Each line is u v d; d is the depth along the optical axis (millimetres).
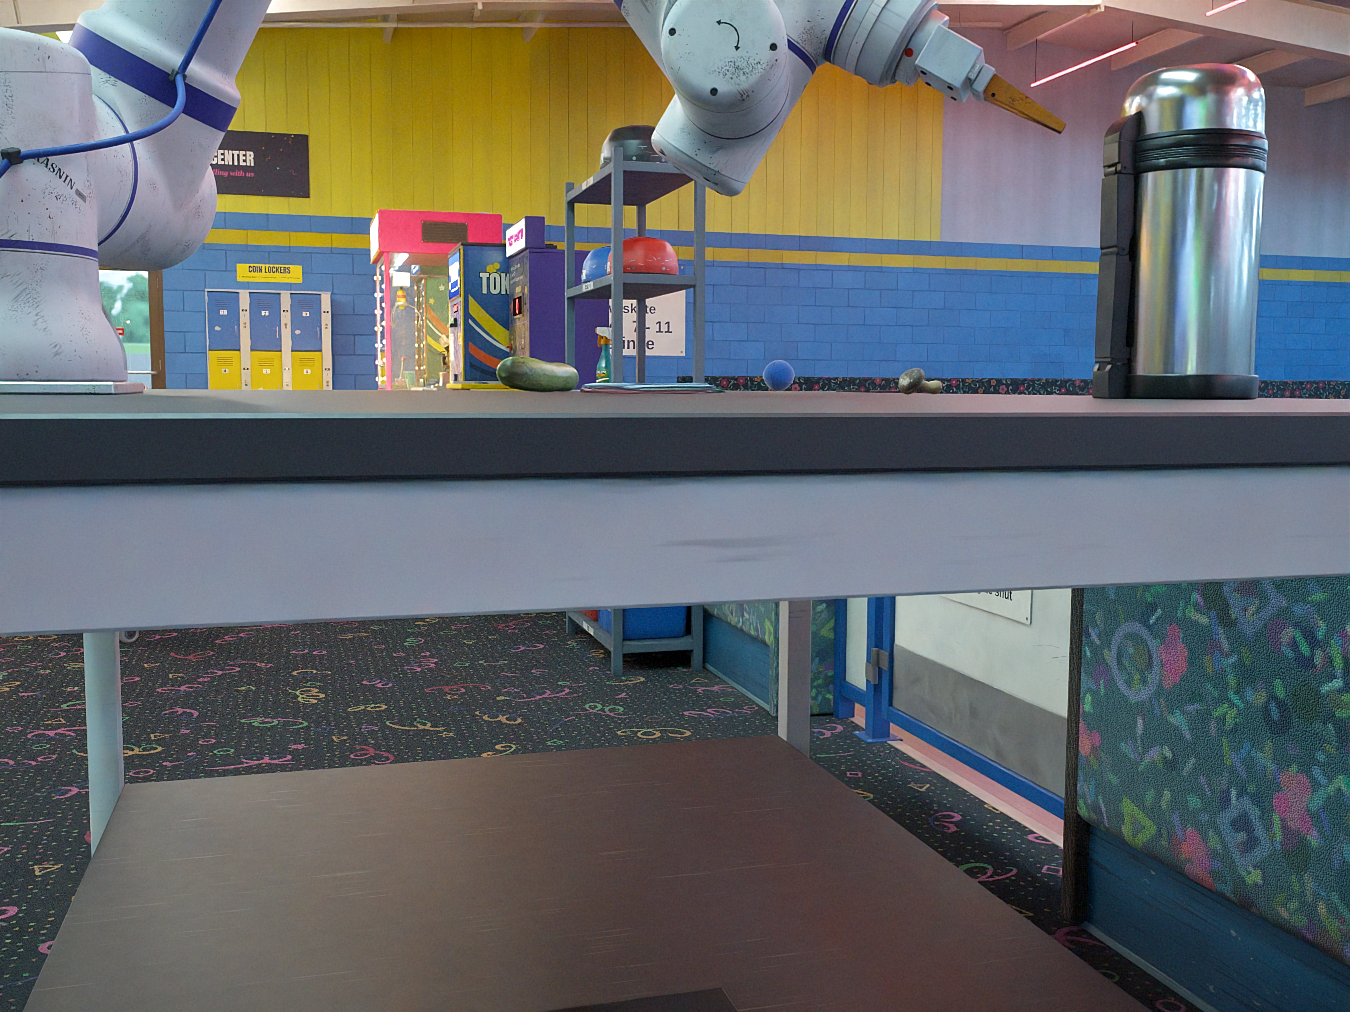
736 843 1898
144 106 1179
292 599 418
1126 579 507
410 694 3776
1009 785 2681
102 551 400
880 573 476
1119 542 504
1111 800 2048
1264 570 525
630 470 435
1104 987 1447
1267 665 1711
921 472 478
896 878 1765
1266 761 1717
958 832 2628
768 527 462
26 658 4244
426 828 1955
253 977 1461
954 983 1455
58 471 385
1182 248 1074
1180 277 1076
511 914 1639
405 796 2107
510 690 3832
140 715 3522
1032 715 2611
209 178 1314
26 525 393
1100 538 502
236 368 12308
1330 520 532
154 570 405
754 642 3717
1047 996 1425
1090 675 2096
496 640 4582
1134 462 491
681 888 1726
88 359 1065
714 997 1154
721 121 1057
